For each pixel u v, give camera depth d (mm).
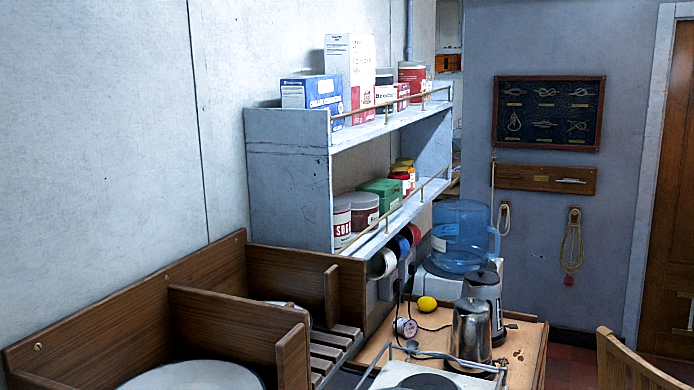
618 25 2884
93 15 742
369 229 1259
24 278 681
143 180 851
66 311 742
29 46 662
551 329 3401
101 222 783
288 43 1214
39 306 704
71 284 745
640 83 2905
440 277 2103
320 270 1037
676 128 2921
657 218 3063
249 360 863
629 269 3142
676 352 3187
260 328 838
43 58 680
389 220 1486
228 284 1059
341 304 1035
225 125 1030
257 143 1079
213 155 1000
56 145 707
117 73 787
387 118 1311
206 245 1002
